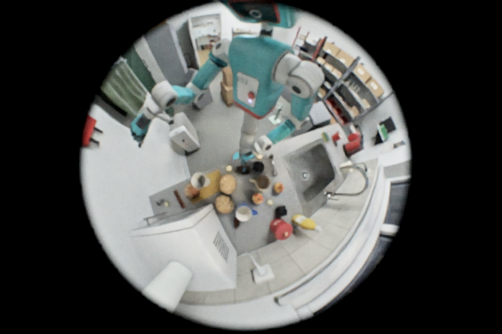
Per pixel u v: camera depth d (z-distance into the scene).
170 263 0.149
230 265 0.250
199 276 0.161
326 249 0.206
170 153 0.972
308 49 0.990
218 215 0.468
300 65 0.116
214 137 1.537
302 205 0.510
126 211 0.217
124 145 0.303
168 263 0.156
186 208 0.457
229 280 0.170
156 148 0.704
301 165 0.760
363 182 0.362
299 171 0.745
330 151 0.637
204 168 1.405
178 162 1.124
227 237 0.418
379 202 0.169
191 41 0.895
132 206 0.274
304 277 0.143
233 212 0.479
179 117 0.916
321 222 0.389
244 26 0.840
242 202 0.496
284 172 0.554
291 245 0.356
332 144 0.661
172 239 0.191
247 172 0.536
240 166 0.541
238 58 0.147
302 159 0.775
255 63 0.143
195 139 1.240
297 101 0.219
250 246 0.434
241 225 0.464
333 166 0.603
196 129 1.550
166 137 0.947
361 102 0.684
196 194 0.446
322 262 0.161
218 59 0.185
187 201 0.467
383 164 0.252
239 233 0.452
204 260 0.186
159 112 0.157
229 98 1.550
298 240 0.366
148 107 0.126
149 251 0.152
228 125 1.612
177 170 1.033
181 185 0.485
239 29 0.931
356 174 0.518
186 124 1.009
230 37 1.169
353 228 0.192
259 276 0.218
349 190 0.439
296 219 0.445
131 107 0.301
